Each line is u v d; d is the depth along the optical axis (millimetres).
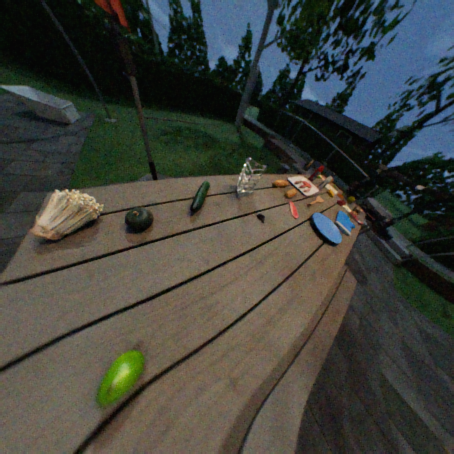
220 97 4585
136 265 261
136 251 278
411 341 1170
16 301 165
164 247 307
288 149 3781
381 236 887
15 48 2303
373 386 797
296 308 316
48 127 1410
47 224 201
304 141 4838
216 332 234
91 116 1963
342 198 1083
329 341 536
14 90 1381
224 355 213
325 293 375
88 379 144
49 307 170
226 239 383
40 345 150
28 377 138
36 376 138
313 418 606
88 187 1074
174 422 145
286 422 332
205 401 164
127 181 1291
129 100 3250
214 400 168
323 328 572
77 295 190
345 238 642
